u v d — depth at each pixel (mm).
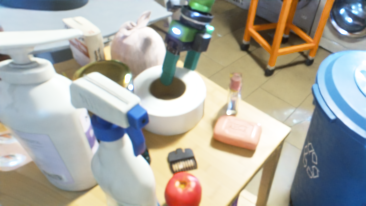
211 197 429
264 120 621
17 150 355
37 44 244
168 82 519
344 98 901
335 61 1065
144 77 503
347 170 954
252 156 532
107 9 708
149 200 288
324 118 939
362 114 867
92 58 485
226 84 1827
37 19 576
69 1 632
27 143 275
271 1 2620
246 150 538
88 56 479
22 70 247
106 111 207
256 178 1364
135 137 227
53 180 318
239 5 2767
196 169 458
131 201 269
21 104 251
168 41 502
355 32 2459
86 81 209
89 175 333
